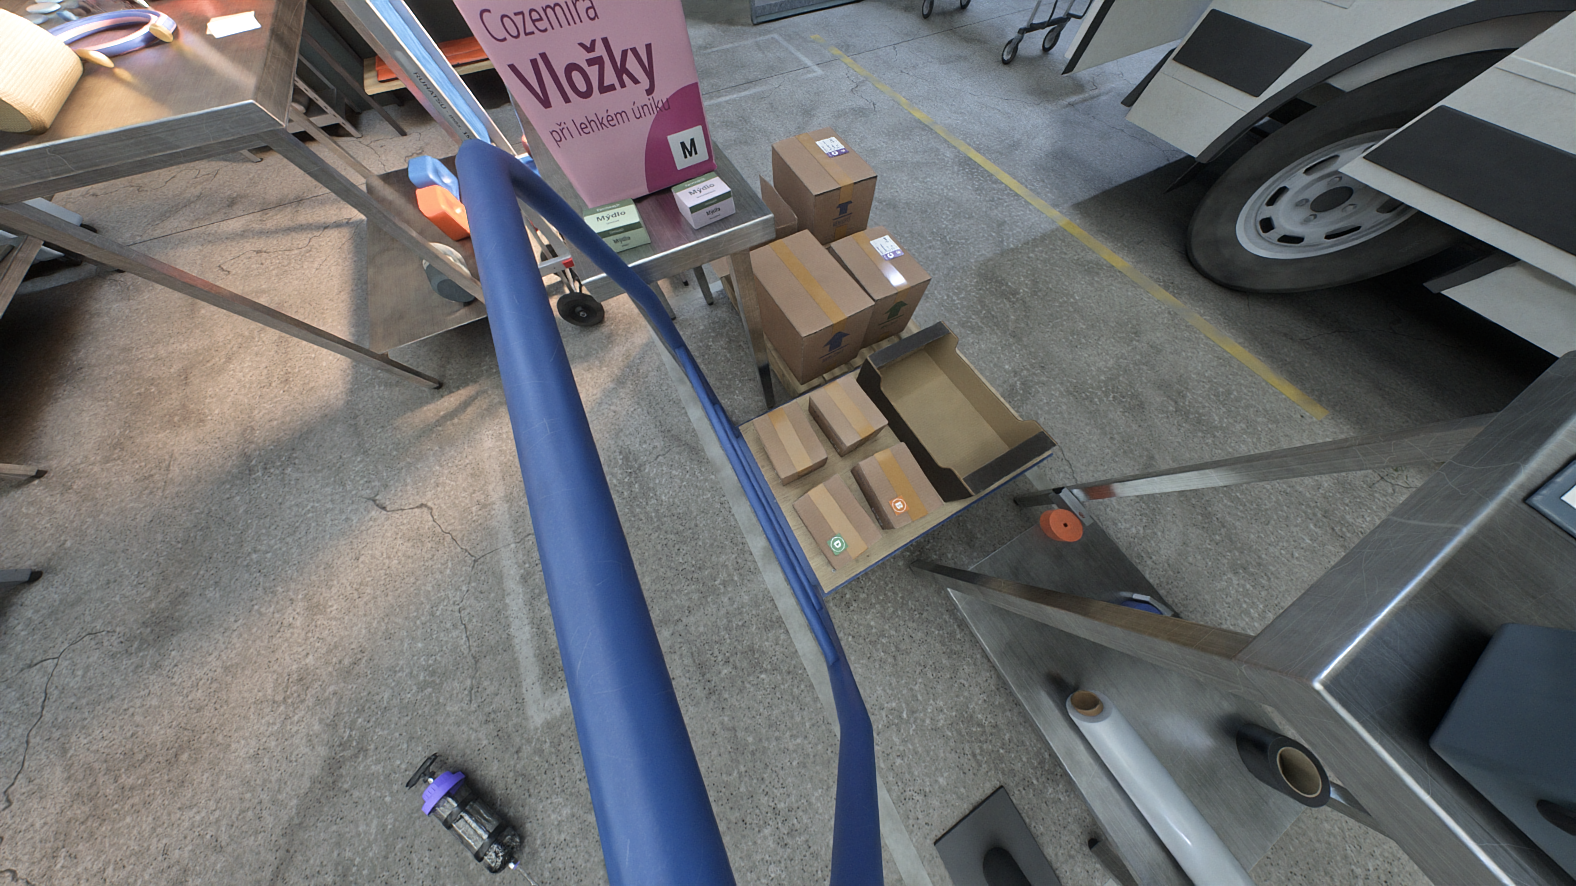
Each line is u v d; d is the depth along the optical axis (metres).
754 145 1.884
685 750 0.088
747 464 0.643
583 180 0.420
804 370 0.977
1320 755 0.193
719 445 1.137
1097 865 0.729
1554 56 0.739
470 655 0.892
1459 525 0.216
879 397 0.904
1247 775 0.640
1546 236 0.821
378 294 1.161
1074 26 2.523
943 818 0.760
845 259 0.946
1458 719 0.164
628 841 0.073
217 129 0.565
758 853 0.738
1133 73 2.213
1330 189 1.116
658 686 0.092
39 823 0.763
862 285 0.909
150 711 0.846
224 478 1.097
